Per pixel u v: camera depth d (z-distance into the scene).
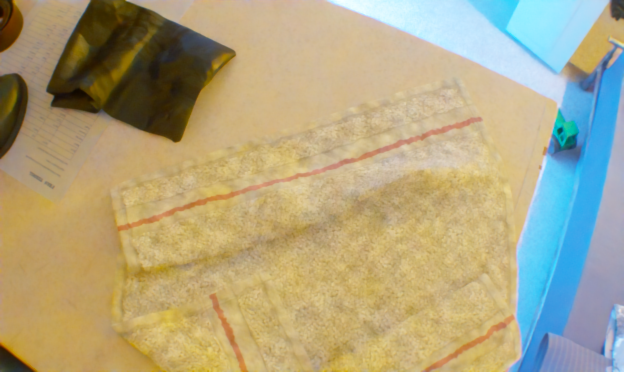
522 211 0.522
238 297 0.483
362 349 0.453
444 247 0.505
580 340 1.658
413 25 2.740
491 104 0.566
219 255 0.501
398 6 2.785
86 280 0.493
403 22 2.746
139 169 0.535
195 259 0.495
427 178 0.510
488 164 0.530
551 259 2.298
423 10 2.779
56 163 0.537
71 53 0.551
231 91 0.568
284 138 0.544
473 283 0.488
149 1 0.613
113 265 0.499
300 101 0.564
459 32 2.732
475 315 0.469
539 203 2.395
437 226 0.513
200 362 0.455
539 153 0.546
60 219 0.515
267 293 0.485
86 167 0.536
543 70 2.662
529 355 1.862
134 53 0.565
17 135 0.549
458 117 0.555
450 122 0.553
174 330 0.466
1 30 0.567
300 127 0.548
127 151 0.542
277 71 0.577
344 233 0.510
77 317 0.480
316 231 0.510
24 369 0.545
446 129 0.550
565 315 1.725
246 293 0.485
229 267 0.497
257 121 0.555
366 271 0.497
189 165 0.532
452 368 0.456
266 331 0.472
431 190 0.520
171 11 0.607
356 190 0.502
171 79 0.551
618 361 1.543
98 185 0.529
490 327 0.465
